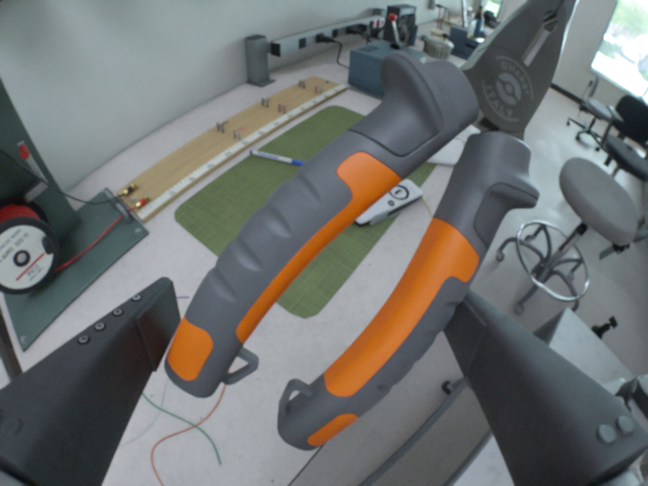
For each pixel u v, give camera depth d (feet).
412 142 0.231
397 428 3.301
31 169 1.142
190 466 0.949
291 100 2.573
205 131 2.312
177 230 1.682
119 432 0.181
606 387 1.163
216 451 0.999
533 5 0.220
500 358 0.213
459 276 0.260
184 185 1.856
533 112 0.247
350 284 1.524
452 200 0.267
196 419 1.079
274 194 0.250
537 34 0.228
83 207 1.736
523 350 0.198
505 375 0.202
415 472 2.934
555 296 3.703
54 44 1.229
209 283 0.253
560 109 9.970
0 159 0.991
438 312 0.266
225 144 2.134
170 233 1.666
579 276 4.764
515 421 0.176
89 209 1.726
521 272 4.796
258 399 1.160
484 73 0.235
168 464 0.939
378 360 0.274
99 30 1.441
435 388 3.619
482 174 0.243
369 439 3.218
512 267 4.857
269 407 1.143
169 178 1.898
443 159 2.134
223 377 0.276
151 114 2.238
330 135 2.297
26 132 1.068
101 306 1.348
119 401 0.190
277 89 2.796
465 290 0.270
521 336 0.216
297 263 0.246
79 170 1.903
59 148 1.664
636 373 3.413
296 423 0.289
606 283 4.662
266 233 0.240
